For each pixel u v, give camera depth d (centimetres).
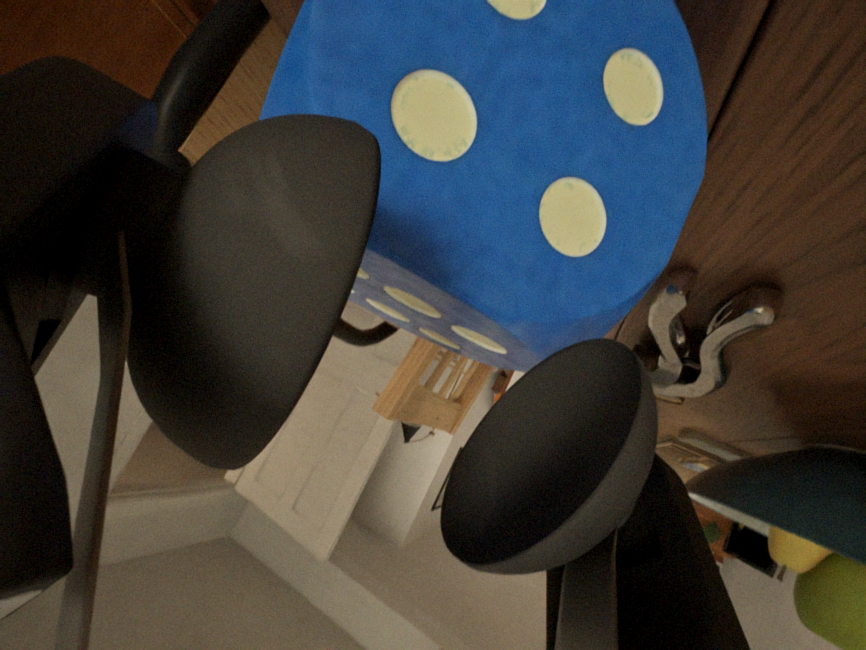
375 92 6.8
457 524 6.3
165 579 209.4
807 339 19.8
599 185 8.3
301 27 6.6
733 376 28.6
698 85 9.2
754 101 10.5
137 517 205.9
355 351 262.5
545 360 7.6
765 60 9.5
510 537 5.9
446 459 388.4
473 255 7.4
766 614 480.5
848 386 22.3
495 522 6.3
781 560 31.9
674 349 23.6
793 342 20.7
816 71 9.2
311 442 252.3
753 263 16.4
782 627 445.4
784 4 8.4
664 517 5.2
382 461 389.6
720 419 40.9
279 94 6.9
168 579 210.4
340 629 236.1
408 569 331.6
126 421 182.1
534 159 7.8
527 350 8.9
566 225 8.2
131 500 199.0
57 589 174.7
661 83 8.9
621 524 5.6
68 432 162.8
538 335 8.2
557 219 8.1
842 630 28.7
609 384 6.3
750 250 15.8
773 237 14.6
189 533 241.7
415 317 11.7
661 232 8.9
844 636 28.6
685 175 9.1
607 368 6.3
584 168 8.2
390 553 344.8
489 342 10.6
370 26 6.8
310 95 6.5
